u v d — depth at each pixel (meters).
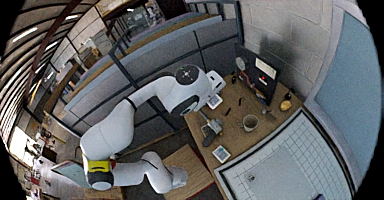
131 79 0.939
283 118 0.630
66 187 1.313
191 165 0.807
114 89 0.963
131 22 11.247
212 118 0.812
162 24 1.571
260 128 0.654
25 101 3.999
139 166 0.447
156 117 1.429
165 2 1.735
